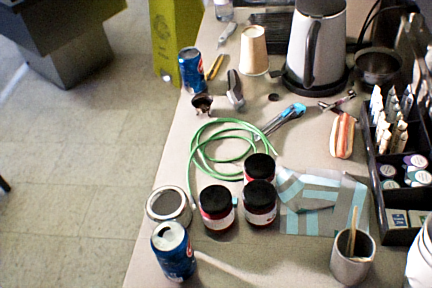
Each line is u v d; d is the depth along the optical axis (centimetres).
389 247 70.8
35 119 249.7
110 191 203.3
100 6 234.3
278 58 114.2
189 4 234.0
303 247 72.5
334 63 95.6
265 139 90.6
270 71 103.7
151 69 275.8
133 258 74.2
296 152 88.6
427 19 35.9
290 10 132.5
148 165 213.3
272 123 94.4
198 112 100.0
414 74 92.9
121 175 210.2
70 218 194.0
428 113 83.4
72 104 256.7
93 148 226.5
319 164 85.5
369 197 77.0
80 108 253.1
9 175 218.1
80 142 231.0
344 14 89.5
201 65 100.9
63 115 249.8
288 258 71.2
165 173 88.0
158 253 62.3
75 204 199.7
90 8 229.6
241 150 90.6
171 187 77.8
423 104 86.6
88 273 172.6
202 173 86.9
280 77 108.0
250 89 105.7
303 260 70.7
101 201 199.4
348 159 85.7
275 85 105.8
